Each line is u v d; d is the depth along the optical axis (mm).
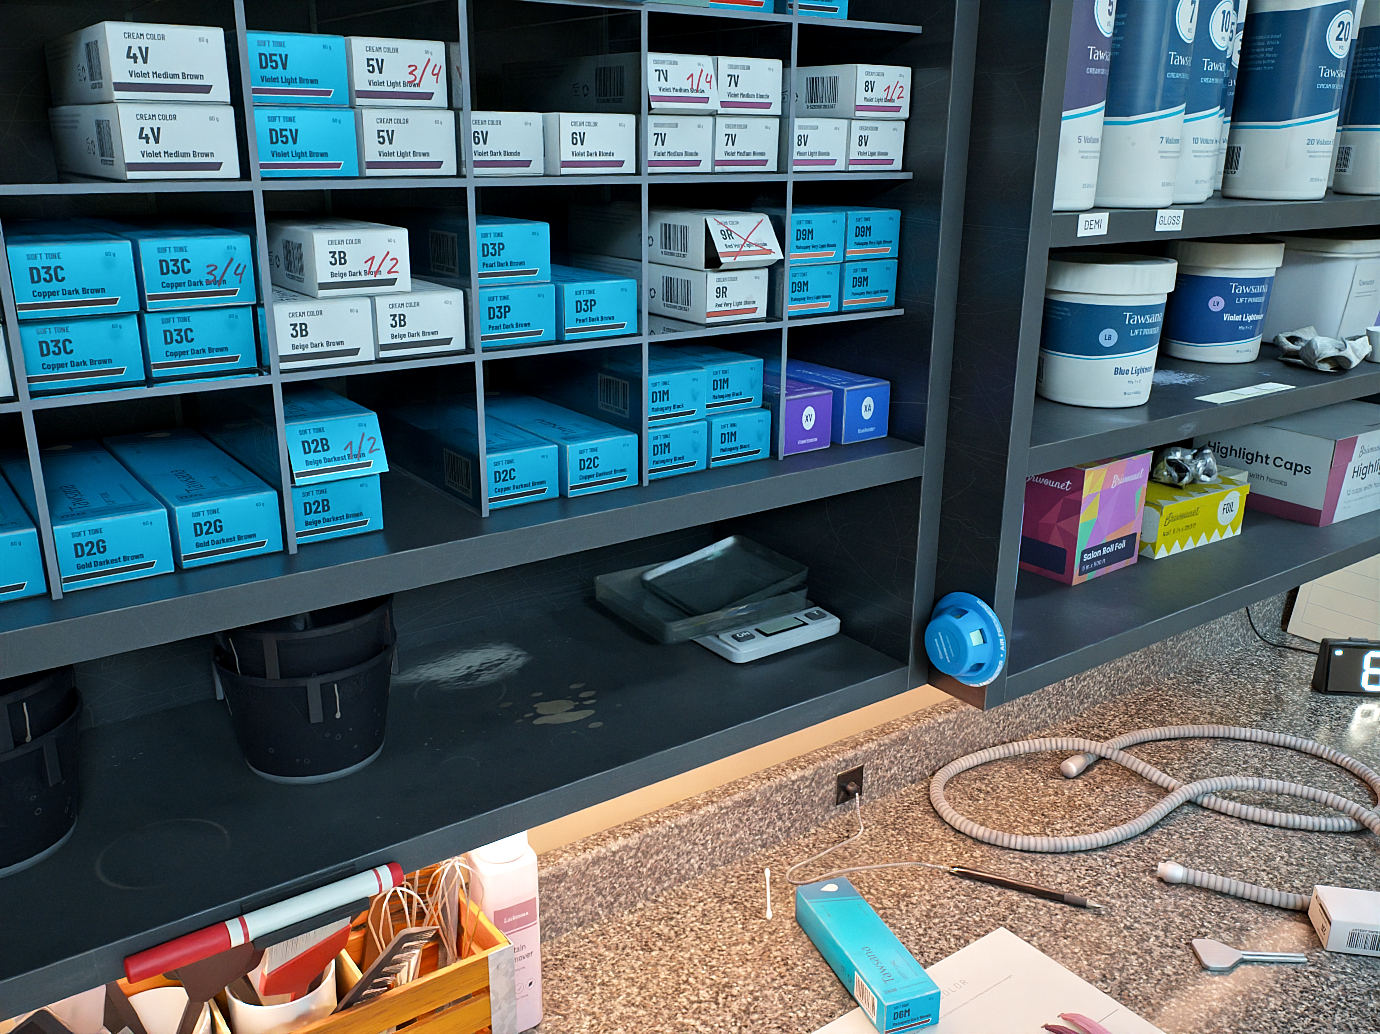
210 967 769
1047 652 901
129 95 514
